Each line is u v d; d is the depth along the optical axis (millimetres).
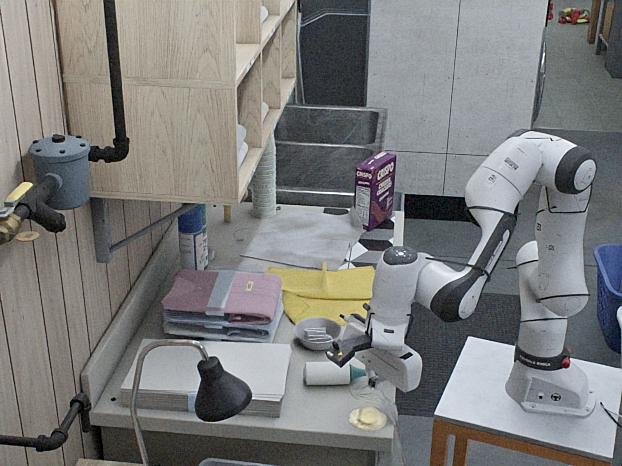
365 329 1864
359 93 5561
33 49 1574
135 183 1782
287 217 2862
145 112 1711
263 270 2453
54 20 1658
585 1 10559
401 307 1764
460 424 2157
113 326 2075
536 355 2155
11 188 1521
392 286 1737
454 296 1731
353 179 3473
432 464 2242
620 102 6948
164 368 2012
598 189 5360
